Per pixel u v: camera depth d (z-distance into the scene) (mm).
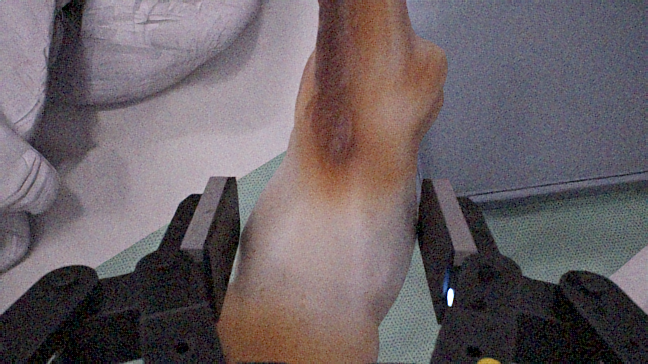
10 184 326
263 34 463
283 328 134
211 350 86
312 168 141
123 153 419
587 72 462
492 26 473
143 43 384
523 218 417
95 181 411
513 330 90
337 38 125
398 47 136
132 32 379
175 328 90
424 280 396
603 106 452
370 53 129
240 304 138
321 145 137
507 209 419
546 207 421
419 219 158
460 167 425
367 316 139
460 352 86
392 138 140
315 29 468
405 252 151
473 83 452
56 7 336
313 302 135
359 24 125
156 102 435
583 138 440
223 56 454
